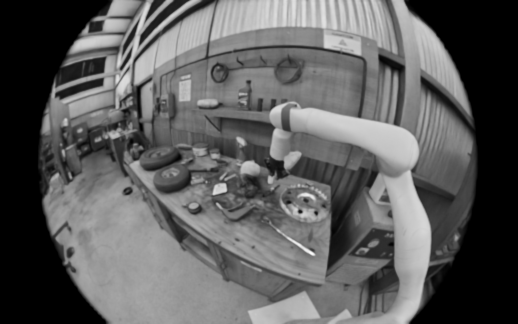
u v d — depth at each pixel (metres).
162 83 1.220
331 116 0.258
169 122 1.305
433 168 0.424
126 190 1.600
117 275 0.447
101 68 1.911
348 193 0.922
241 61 0.770
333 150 0.758
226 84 0.897
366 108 0.567
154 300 0.457
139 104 1.976
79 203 0.792
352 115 0.627
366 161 0.689
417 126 0.462
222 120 1.035
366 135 0.193
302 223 0.550
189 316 0.454
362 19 0.341
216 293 0.727
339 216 1.023
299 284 0.388
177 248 1.055
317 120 0.278
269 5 0.564
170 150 0.987
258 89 0.818
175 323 0.341
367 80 0.496
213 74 0.905
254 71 0.774
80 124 1.888
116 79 2.919
